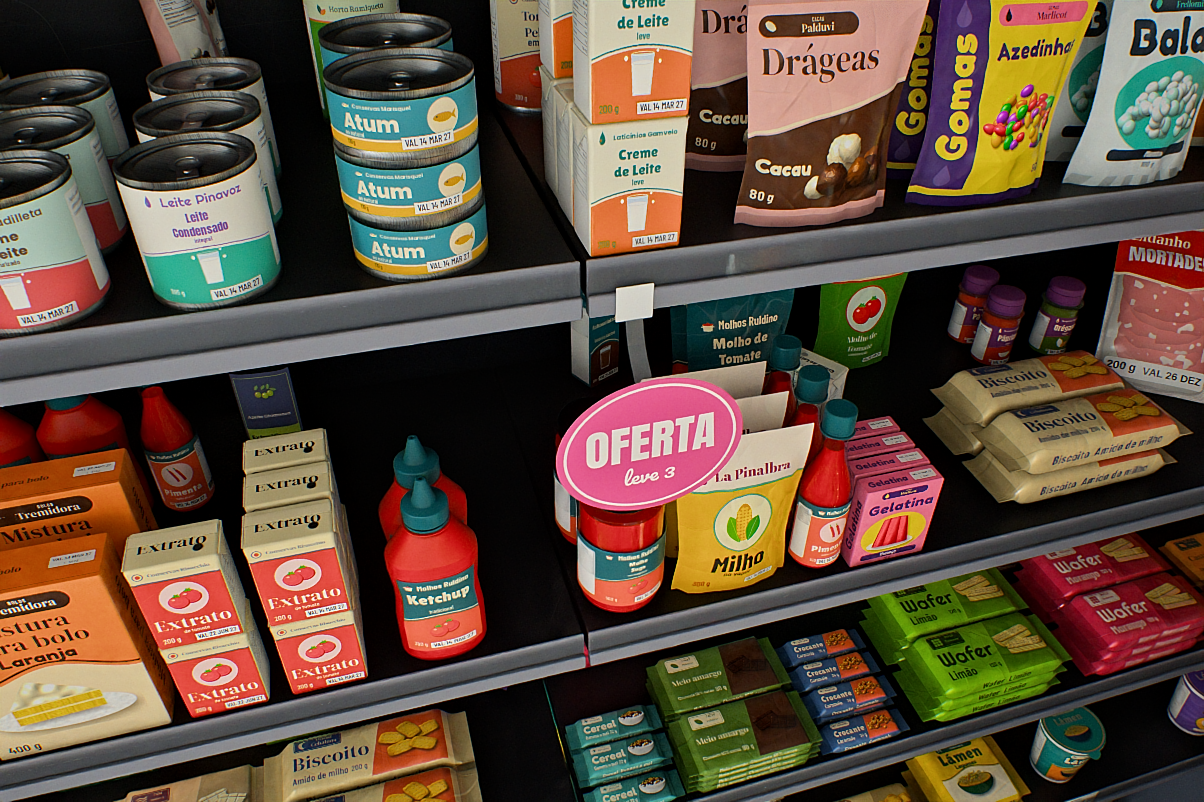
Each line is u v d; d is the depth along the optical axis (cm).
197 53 69.4
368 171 49.4
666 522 76.3
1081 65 65.6
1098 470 89.9
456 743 99.4
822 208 59.4
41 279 47.2
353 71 50.6
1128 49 60.4
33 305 47.6
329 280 53.5
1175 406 104.1
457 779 95.3
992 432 90.3
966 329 112.1
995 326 106.3
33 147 50.3
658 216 55.6
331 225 59.5
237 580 66.4
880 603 115.9
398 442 97.6
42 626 60.4
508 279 54.2
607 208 54.2
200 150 50.4
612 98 50.3
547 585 81.5
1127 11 59.2
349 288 52.8
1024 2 56.5
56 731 66.5
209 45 70.7
